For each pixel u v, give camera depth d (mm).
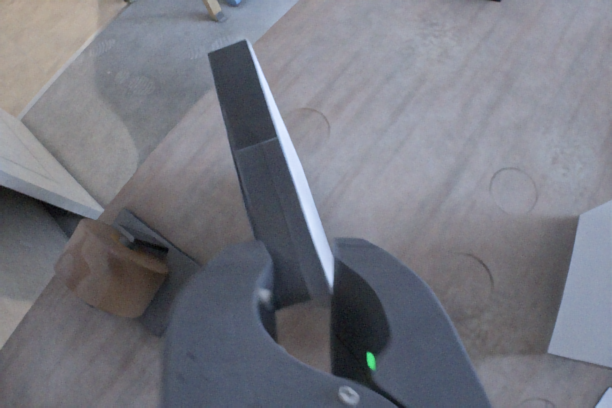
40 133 1459
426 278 332
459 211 348
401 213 355
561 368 286
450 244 339
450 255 336
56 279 385
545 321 302
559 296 307
